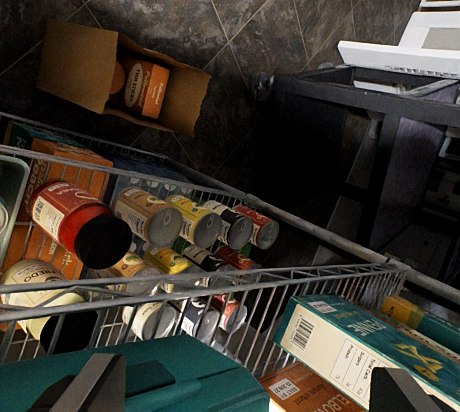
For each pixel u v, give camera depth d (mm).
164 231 678
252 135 1833
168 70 1125
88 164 675
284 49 1778
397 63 1940
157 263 781
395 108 1275
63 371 203
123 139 1334
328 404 442
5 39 997
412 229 3661
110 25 1166
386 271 684
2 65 1010
